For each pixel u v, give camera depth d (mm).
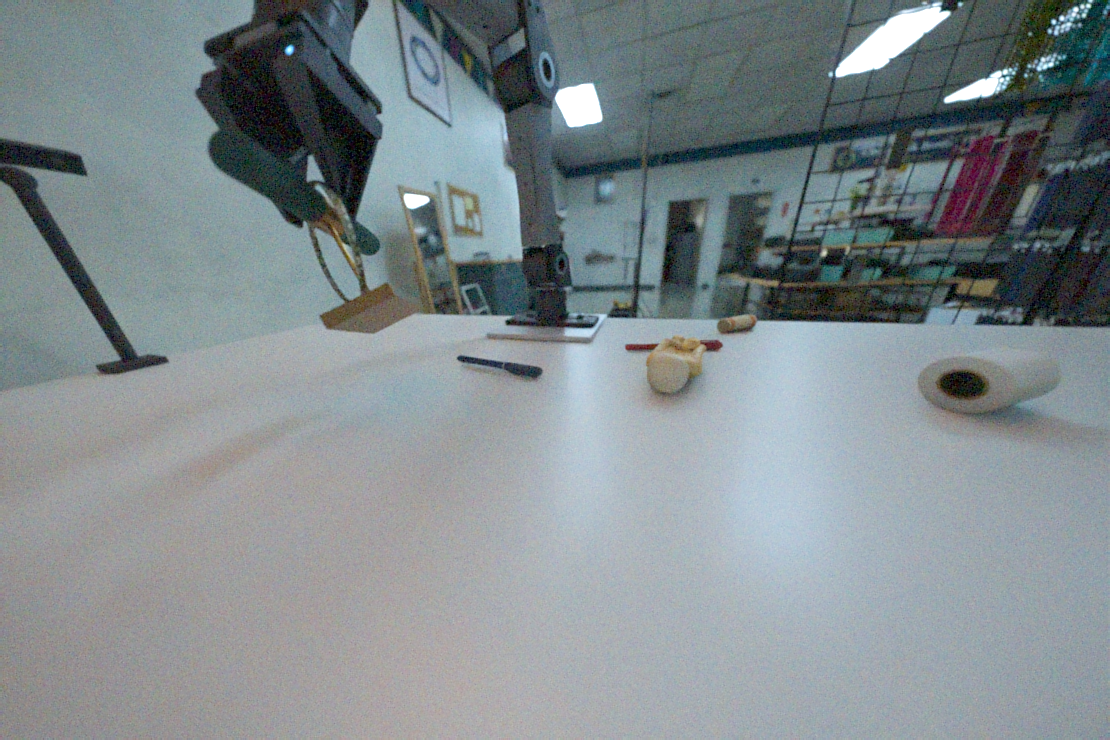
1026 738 83
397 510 172
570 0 2573
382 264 2233
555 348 466
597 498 173
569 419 260
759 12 2813
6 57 876
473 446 229
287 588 133
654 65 3526
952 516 151
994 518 148
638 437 229
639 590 125
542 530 155
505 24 362
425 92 2520
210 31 1277
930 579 123
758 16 2861
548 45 400
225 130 180
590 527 155
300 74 192
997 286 1396
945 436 212
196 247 1282
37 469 228
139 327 1148
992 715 88
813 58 3551
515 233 4637
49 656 113
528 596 125
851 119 5366
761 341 447
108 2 1033
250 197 1448
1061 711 88
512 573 134
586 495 176
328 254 1835
